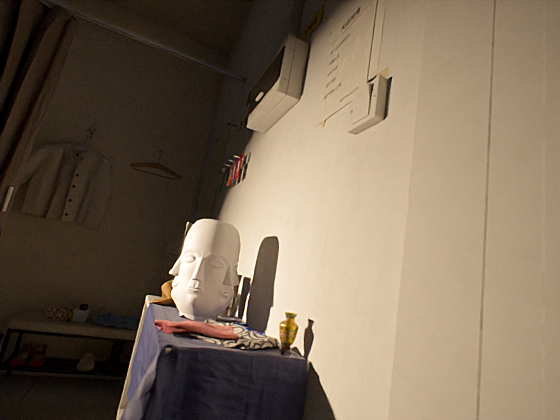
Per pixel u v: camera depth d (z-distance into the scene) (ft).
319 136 2.740
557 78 0.987
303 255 2.491
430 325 1.183
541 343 0.866
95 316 8.124
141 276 8.645
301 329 2.256
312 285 2.263
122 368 7.663
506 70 1.153
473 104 1.243
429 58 1.531
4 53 5.066
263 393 1.894
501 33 1.209
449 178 1.262
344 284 1.930
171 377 1.700
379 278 1.672
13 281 7.573
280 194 3.247
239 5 8.511
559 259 0.872
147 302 3.612
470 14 1.365
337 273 2.023
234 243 2.943
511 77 1.129
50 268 7.883
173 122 9.483
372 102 1.993
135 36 5.732
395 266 1.590
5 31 4.922
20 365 6.687
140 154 9.017
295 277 2.524
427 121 1.444
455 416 1.023
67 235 8.105
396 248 1.613
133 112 9.082
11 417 5.598
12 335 7.444
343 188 2.197
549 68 1.016
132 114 9.065
